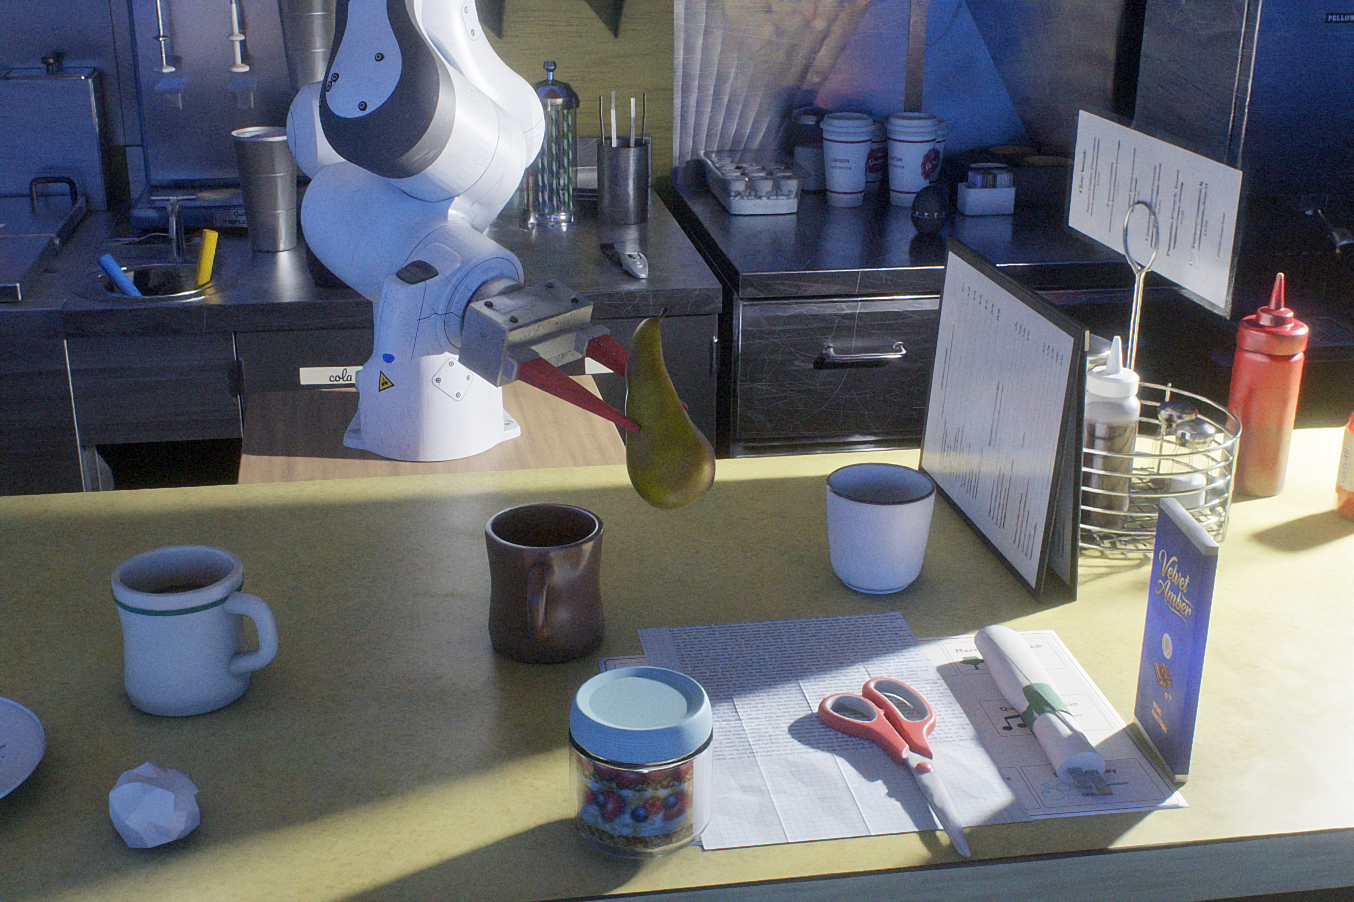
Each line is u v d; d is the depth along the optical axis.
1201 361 2.644
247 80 2.711
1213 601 1.353
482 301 1.195
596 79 2.934
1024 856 1.021
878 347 2.544
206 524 1.479
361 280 1.260
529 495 1.548
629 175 2.696
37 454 2.321
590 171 2.949
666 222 2.747
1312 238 2.919
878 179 2.971
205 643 1.155
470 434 1.754
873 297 2.514
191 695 1.160
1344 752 1.137
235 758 1.117
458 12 1.602
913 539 1.335
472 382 1.749
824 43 2.977
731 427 2.587
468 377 1.743
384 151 1.176
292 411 1.881
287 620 1.306
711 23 2.932
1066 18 3.032
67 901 0.970
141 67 2.677
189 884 0.987
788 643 1.276
